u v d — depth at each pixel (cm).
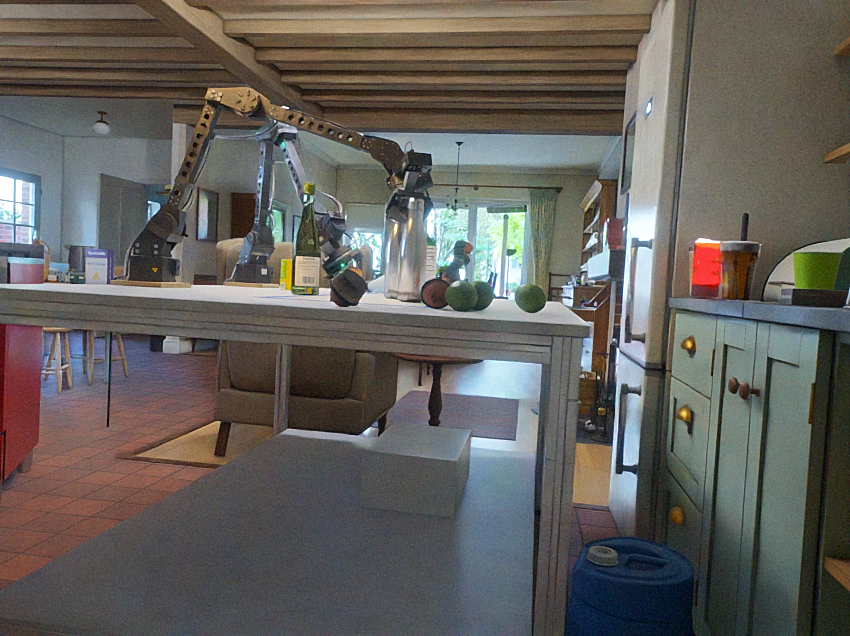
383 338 110.9
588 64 494.4
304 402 313.4
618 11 399.5
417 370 665.5
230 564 151.8
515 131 633.7
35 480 273.7
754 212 197.4
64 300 119.4
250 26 443.5
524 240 1174.0
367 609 134.6
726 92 197.4
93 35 467.8
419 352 108.8
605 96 556.2
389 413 442.2
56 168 886.3
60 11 452.6
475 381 612.4
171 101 674.6
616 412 259.5
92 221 893.7
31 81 634.1
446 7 406.1
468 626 130.2
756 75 195.9
